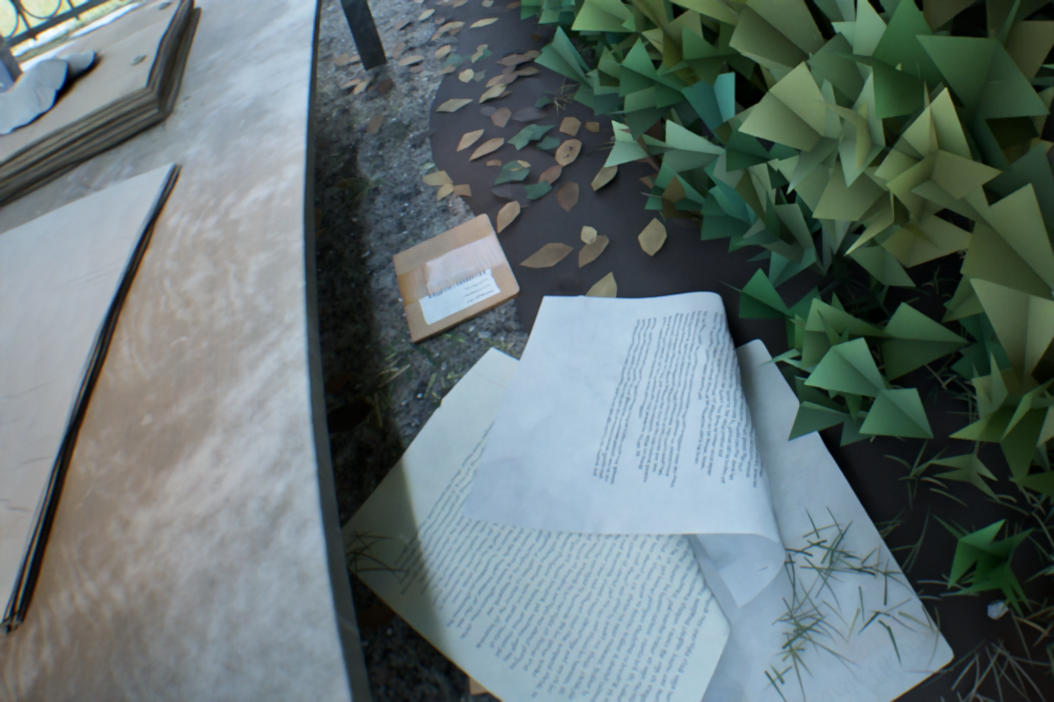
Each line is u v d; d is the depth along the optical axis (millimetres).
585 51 932
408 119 838
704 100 426
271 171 396
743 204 479
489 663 330
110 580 177
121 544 190
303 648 170
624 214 657
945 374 476
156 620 169
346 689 162
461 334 547
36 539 180
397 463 446
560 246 624
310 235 356
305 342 279
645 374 488
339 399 493
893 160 204
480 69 927
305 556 197
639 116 495
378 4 1202
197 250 335
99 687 146
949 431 446
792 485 419
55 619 161
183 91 520
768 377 492
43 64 463
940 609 349
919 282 560
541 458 439
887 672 322
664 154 511
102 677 149
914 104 206
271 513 209
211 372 263
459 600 360
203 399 250
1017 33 249
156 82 473
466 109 842
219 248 336
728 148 428
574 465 431
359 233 661
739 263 594
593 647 337
